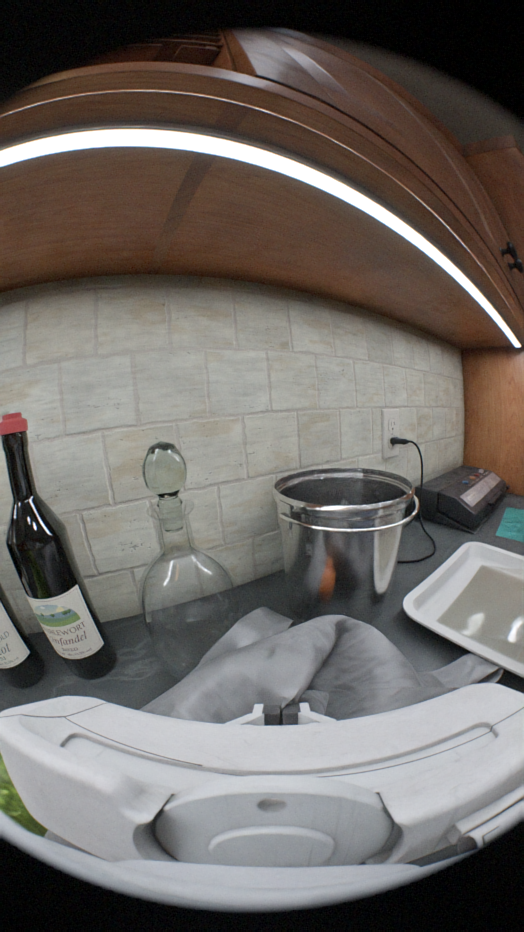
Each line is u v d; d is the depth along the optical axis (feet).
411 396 1.988
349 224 0.686
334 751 0.178
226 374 1.260
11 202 0.268
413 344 1.941
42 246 0.543
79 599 0.771
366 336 1.655
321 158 0.367
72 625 0.726
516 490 2.126
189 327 1.138
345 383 1.614
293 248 0.895
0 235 0.371
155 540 1.224
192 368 1.181
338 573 0.962
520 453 2.040
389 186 0.431
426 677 0.653
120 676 0.816
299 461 1.533
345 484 1.431
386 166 0.297
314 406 1.525
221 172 0.434
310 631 0.624
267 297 1.284
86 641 0.761
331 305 1.483
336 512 0.883
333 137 0.238
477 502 1.709
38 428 0.912
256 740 0.222
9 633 0.629
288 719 0.337
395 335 1.808
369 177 0.413
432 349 2.110
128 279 0.962
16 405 0.847
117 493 1.114
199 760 0.173
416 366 1.988
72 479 1.013
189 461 1.246
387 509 0.863
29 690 0.611
